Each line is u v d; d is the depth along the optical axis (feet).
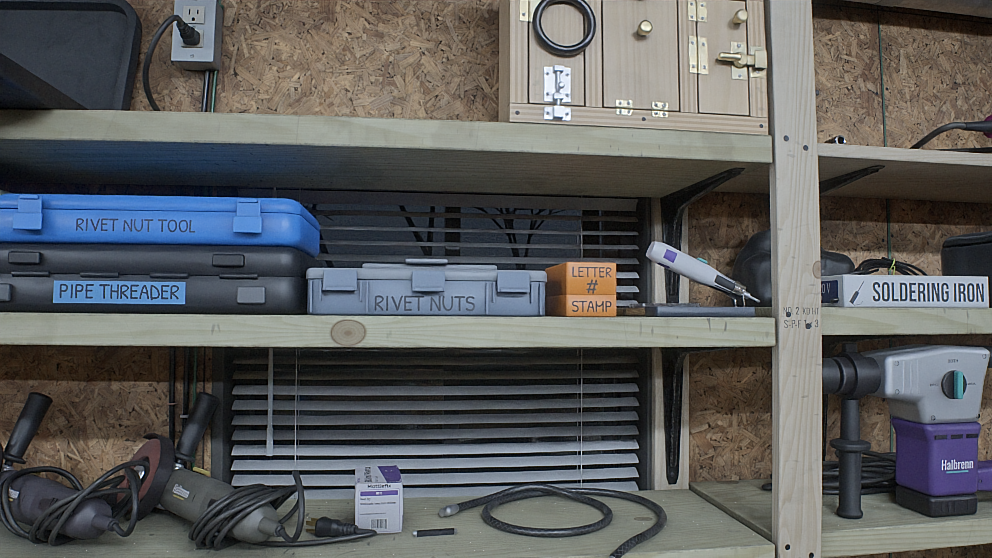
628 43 2.793
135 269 2.522
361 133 2.633
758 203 3.896
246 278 2.562
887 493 3.446
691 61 2.823
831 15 4.022
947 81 4.106
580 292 2.726
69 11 3.411
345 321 2.590
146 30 3.509
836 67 4.007
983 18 4.168
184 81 3.522
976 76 4.137
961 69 4.124
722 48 2.850
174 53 3.354
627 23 2.797
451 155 2.774
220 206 2.579
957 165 3.065
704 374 3.804
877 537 2.892
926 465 3.025
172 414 3.406
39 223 2.443
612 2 2.792
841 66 4.012
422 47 3.692
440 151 2.705
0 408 3.323
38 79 2.351
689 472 3.765
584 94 2.774
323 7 3.634
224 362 3.490
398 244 3.685
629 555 2.684
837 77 4.005
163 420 3.426
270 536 2.839
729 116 2.839
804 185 2.859
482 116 3.715
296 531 2.419
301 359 3.614
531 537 2.878
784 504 2.778
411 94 3.672
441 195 3.730
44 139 2.482
